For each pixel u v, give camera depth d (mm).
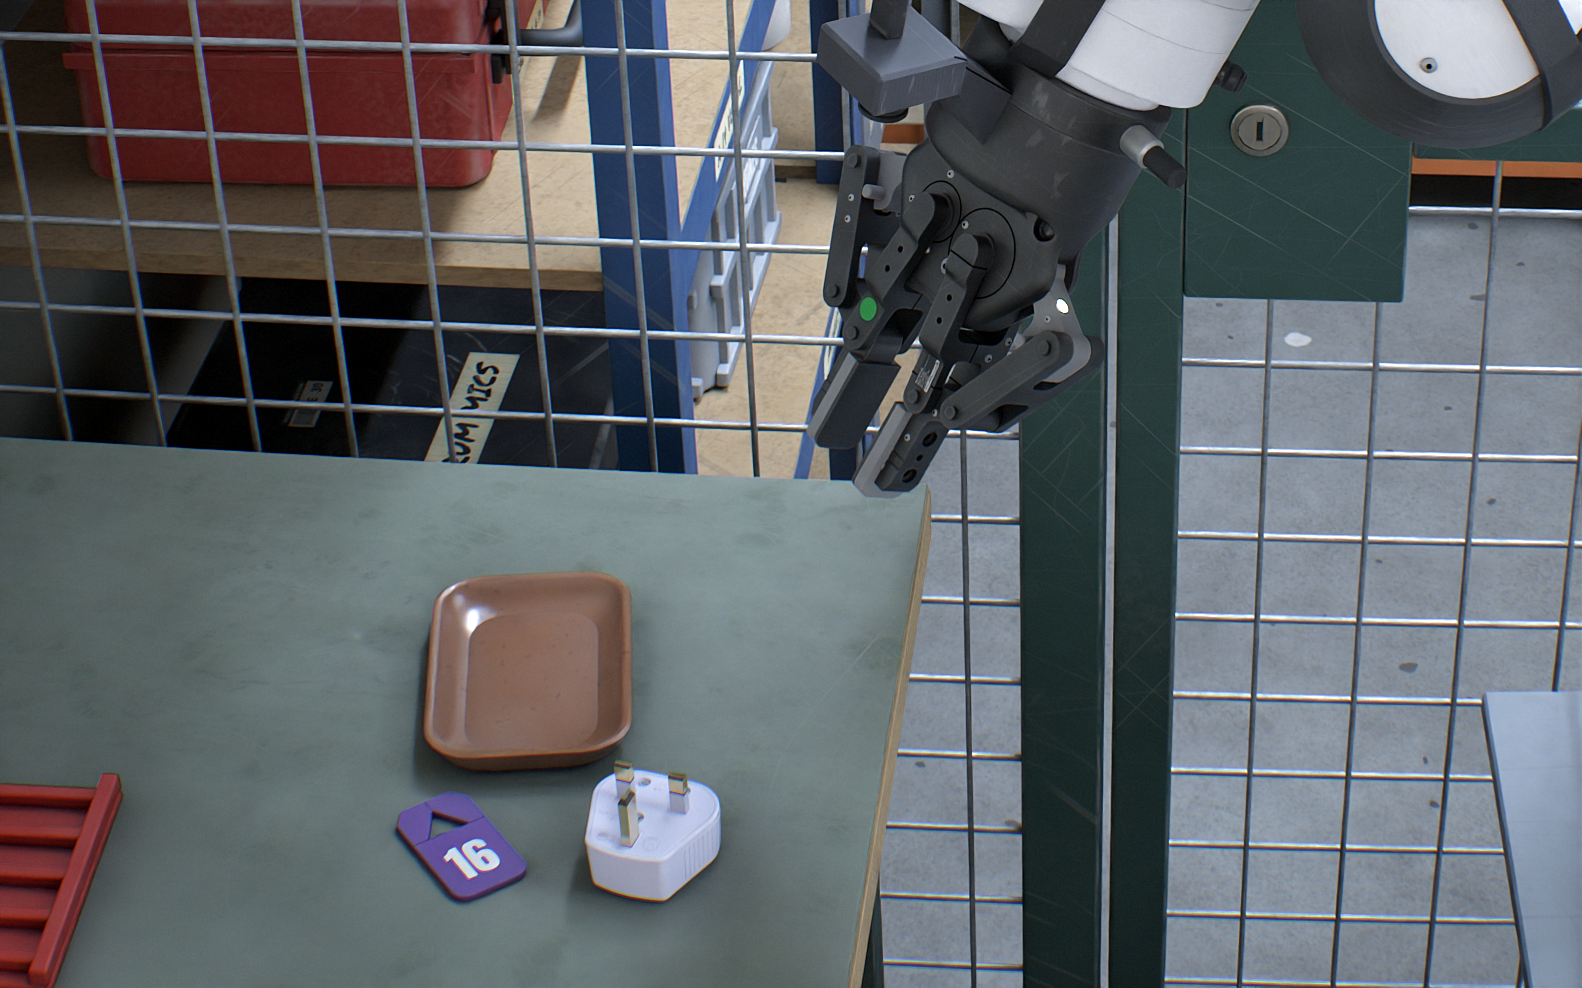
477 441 1888
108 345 2113
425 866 1197
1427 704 1565
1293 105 1398
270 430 1898
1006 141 1079
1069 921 1624
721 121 1747
